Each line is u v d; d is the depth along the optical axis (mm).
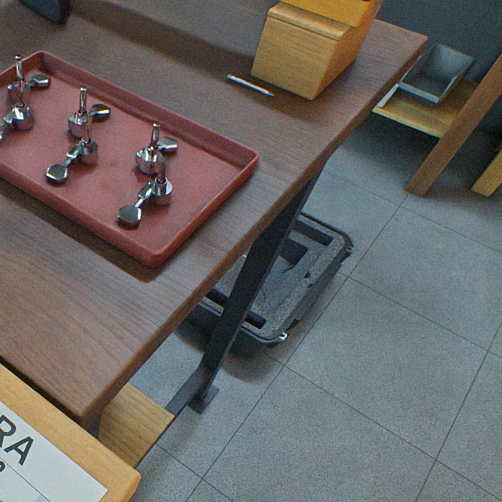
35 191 392
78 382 314
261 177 418
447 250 1526
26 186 396
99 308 345
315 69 455
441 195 1656
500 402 1254
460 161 1749
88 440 294
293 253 1448
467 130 1444
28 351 326
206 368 1103
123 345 329
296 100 477
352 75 501
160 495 1123
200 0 582
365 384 1278
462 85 1680
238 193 408
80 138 438
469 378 1290
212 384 1268
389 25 554
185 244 377
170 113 436
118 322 339
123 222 380
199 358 1314
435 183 1687
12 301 347
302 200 690
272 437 1199
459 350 1335
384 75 501
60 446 292
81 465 286
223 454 1175
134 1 579
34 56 485
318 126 456
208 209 376
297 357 1319
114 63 509
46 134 440
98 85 468
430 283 1456
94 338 332
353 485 1139
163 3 577
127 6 573
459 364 1312
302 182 437
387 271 1479
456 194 1659
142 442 991
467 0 1631
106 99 469
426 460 1172
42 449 290
